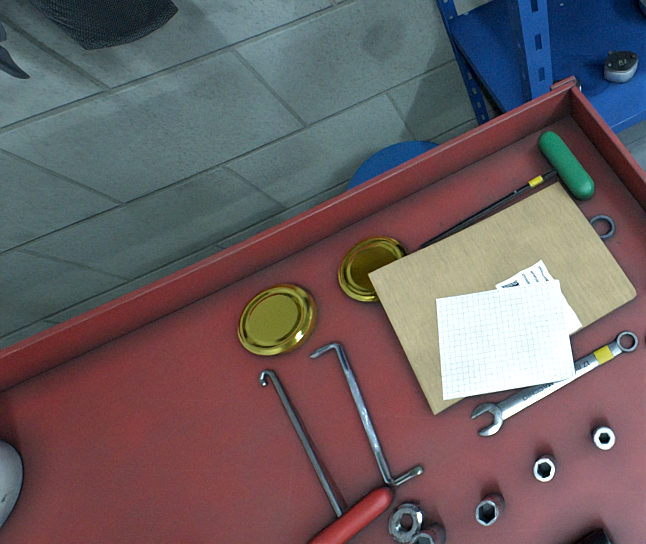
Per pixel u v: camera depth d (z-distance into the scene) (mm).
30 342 335
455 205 407
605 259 370
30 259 856
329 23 755
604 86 780
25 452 346
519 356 345
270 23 711
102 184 799
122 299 344
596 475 320
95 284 975
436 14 840
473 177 417
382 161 977
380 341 364
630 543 304
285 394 349
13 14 571
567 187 399
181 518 324
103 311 342
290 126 880
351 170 1066
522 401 337
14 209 767
